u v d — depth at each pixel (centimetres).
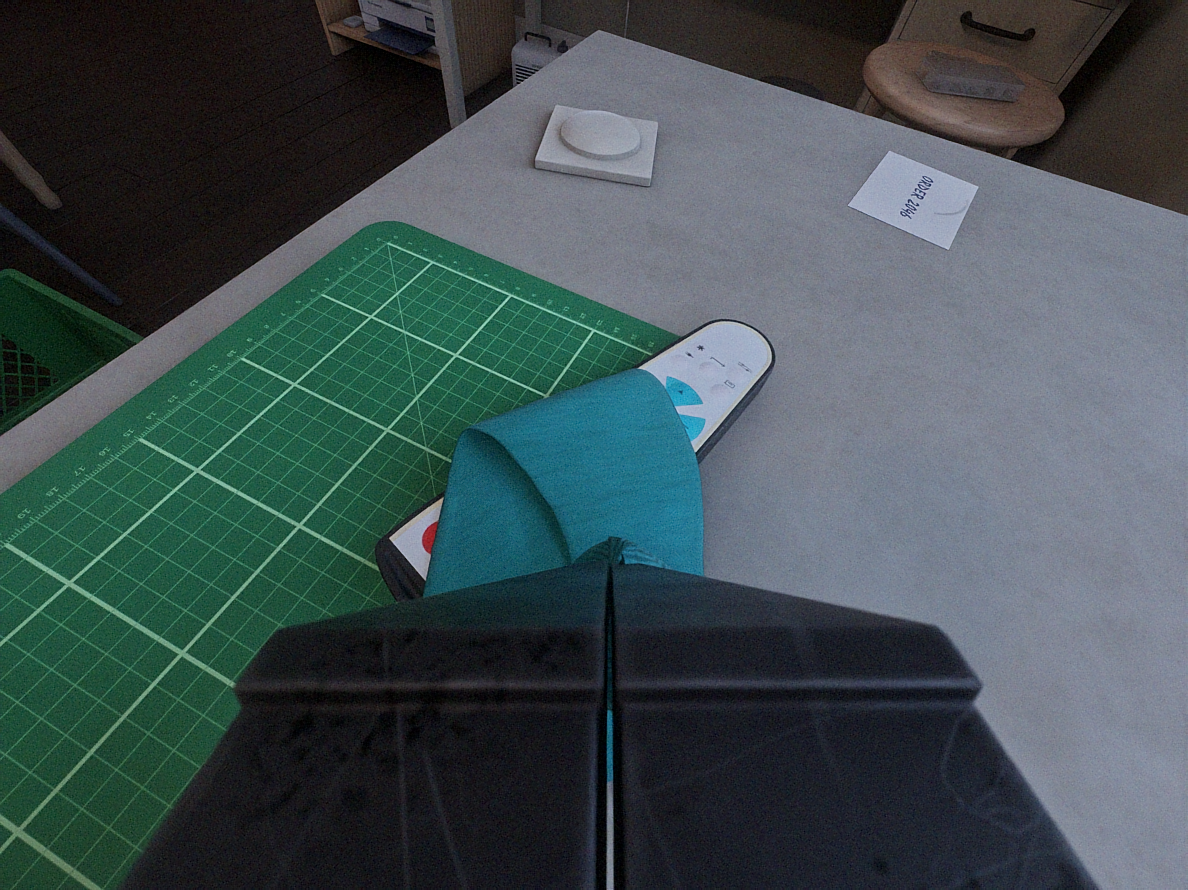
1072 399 27.3
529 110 38.4
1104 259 35.4
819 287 30.4
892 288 31.1
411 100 186.5
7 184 138.5
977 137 71.1
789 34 167.8
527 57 170.5
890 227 34.8
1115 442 25.9
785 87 169.3
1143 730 18.3
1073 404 27.1
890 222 35.0
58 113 158.9
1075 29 99.4
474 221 30.3
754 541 20.8
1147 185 77.4
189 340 23.3
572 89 41.1
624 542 12.1
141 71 177.6
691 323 27.5
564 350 24.9
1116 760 17.6
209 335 23.6
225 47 193.4
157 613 16.7
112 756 14.6
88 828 13.7
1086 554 22.1
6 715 14.8
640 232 31.5
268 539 18.4
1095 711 18.5
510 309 26.1
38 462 19.4
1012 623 20.0
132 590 17.0
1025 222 37.0
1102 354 29.7
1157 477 24.9
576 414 18.9
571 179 33.9
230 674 16.0
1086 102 109.9
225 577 17.5
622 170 33.9
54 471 18.9
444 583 15.8
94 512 18.3
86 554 17.5
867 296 30.4
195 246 133.2
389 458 20.7
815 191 36.4
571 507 17.1
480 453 18.5
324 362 23.0
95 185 142.2
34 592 16.7
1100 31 98.2
